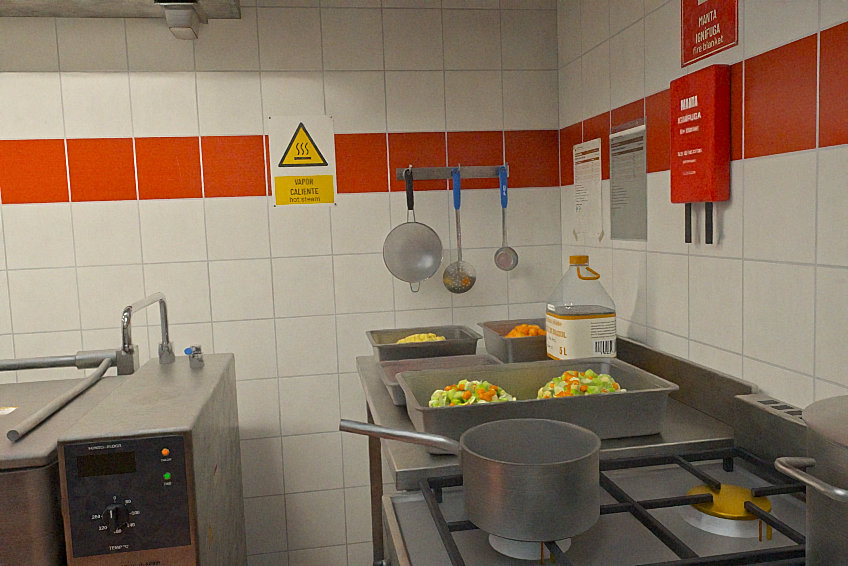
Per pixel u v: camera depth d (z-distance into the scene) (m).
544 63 2.291
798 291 1.217
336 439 2.278
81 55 2.056
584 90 2.094
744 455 1.225
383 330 2.139
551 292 2.360
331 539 2.303
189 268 2.157
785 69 1.220
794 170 1.211
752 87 1.312
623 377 1.526
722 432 1.337
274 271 2.201
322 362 2.250
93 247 2.105
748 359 1.367
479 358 1.862
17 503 1.275
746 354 1.373
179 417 1.379
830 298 1.142
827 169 1.134
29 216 2.069
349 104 2.197
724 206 1.420
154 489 1.311
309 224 2.207
